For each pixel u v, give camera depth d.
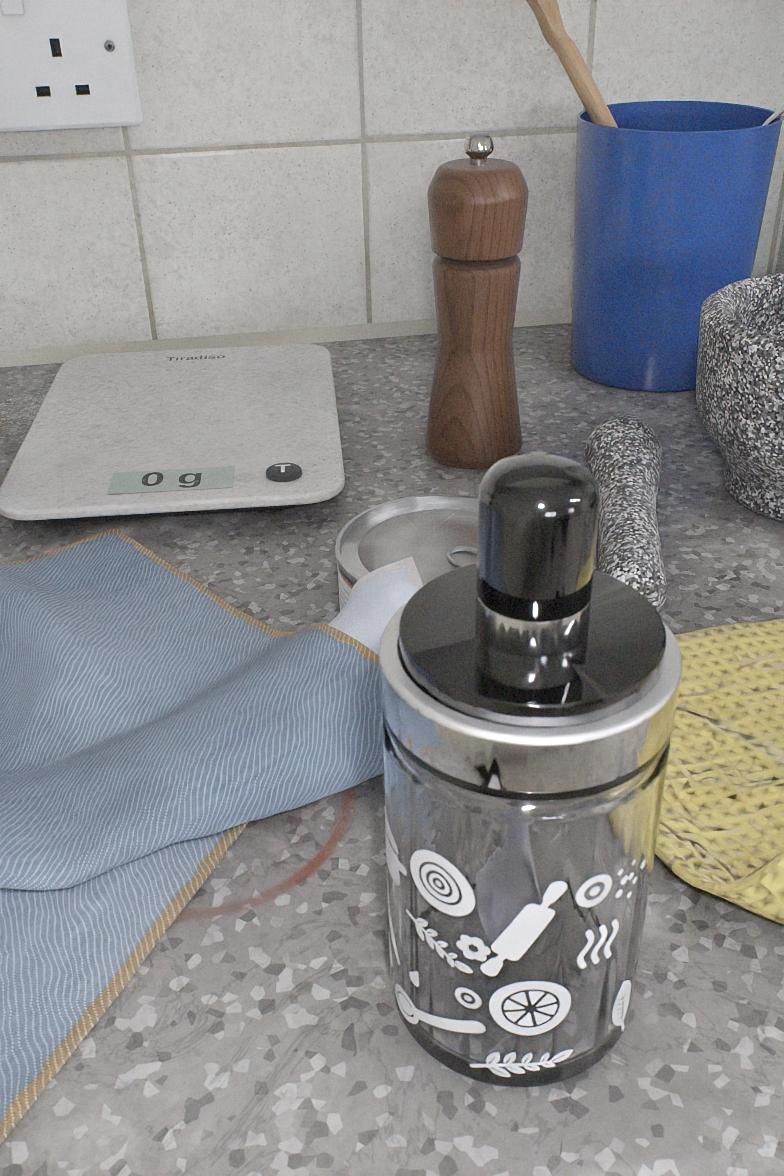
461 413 0.562
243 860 0.339
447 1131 0.262
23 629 0.422
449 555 0.424
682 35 0.701
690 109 0.672
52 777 0.356
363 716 0.355
